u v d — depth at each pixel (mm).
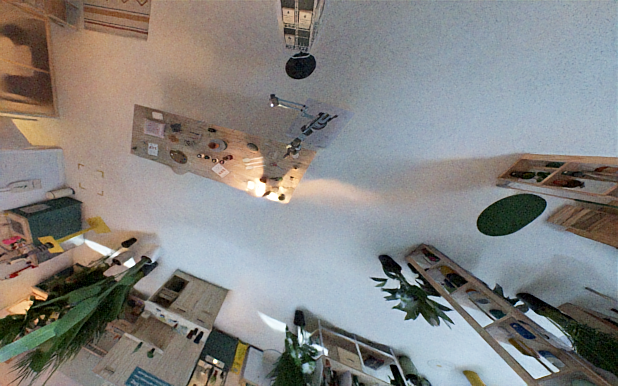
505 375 2745
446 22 1620
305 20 1110
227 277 3586
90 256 4662
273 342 3950
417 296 1827
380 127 2031
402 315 2841
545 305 2054
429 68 1755
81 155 3429
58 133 3379
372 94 1943
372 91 1934
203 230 3301
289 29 1270
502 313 1679
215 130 1740
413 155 2044
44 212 3345
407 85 1842
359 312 3041
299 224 2740
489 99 1724
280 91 2163
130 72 2574
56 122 3293
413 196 2194
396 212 2312
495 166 1890
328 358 2740
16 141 3001
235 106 2363
